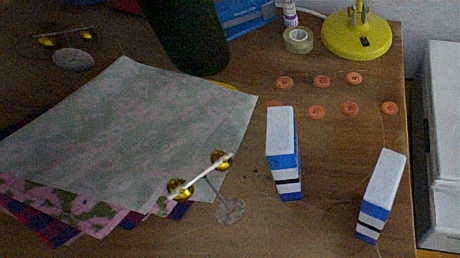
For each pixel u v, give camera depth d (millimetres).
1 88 399
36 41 447
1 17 465
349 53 479
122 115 372
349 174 369
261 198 342
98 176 328
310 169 369
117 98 385
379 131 413
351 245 321
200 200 334
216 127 376
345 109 425
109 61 440
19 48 437
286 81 446
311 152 383
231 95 407
